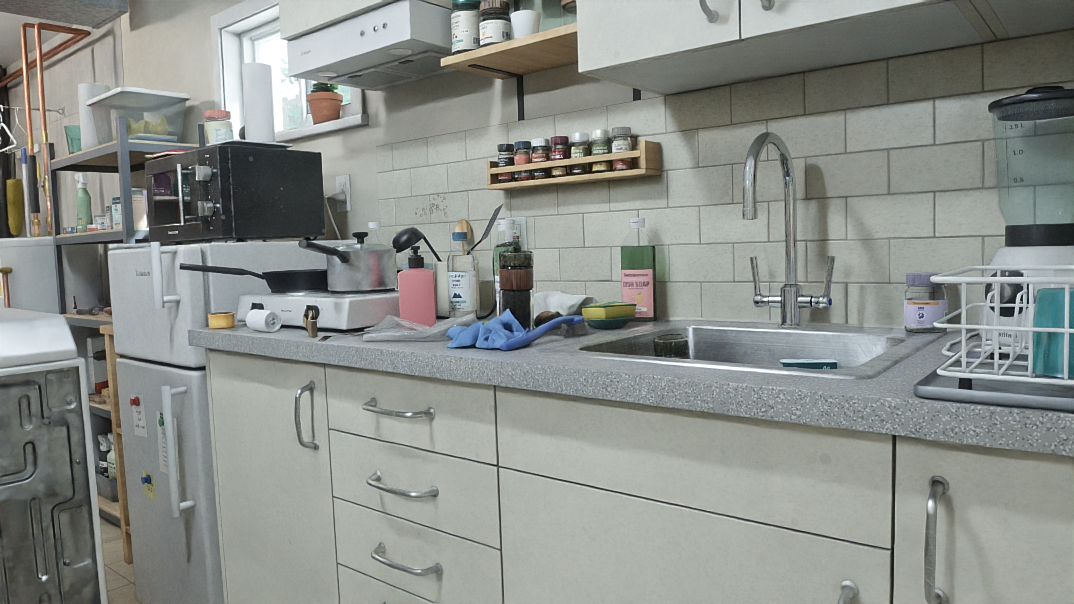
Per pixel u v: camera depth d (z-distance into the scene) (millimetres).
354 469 1475
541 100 1833
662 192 1632
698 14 1209
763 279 1500
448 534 1314
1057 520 729
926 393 772
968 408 739
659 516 1030
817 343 1326
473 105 1980
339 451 1503
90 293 3353
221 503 1847
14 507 1472
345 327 1585
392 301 1681
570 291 1814
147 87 3208
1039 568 742
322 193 2180
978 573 779
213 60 2803
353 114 2286
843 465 863
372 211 2283
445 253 2082
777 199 1469
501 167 1835
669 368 1022
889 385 852
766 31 1140
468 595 1292
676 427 1002
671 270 1633
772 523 925
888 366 959
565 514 1138
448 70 2000
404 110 2155
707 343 1463
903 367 961
